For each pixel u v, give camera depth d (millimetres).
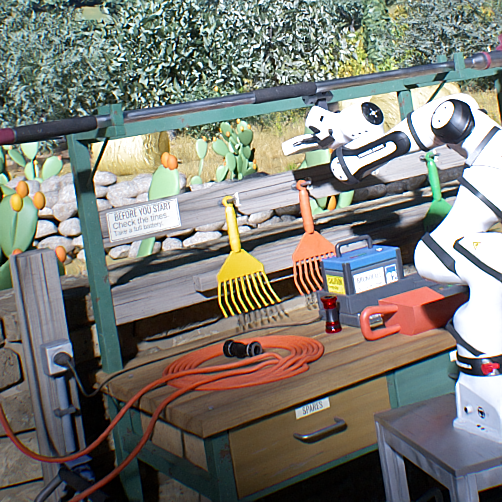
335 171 2552
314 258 2827
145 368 2517
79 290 2697
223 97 2511
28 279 2400
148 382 2385
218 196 2734
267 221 10329
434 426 2089
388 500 2212
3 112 31309
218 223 10143
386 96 18330
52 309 2426
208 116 2734
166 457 2318
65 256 4515
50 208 10266
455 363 2460
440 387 2429
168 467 2302
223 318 2856
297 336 2559
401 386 2365
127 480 2525
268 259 2755
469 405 2053
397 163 3079
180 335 2780
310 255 2820
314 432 2180
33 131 2232
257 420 2150
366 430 2301
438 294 2637
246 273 2704
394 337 2452
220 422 2070
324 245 2849
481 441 1970
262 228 3332
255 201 2796
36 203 3378
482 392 2019
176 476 2271
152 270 2840
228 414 2081
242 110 2793
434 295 2631
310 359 2319
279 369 2274
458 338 2073
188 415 2094
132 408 2553
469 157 2158
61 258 4501
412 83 3074
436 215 3082
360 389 2301
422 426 2099
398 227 3008
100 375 2515
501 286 2016
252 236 3190
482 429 2007
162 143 22189
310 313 2837
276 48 40772
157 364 2538
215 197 2729
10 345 2522
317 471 2227
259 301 2905
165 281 2629
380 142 2459
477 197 2106
